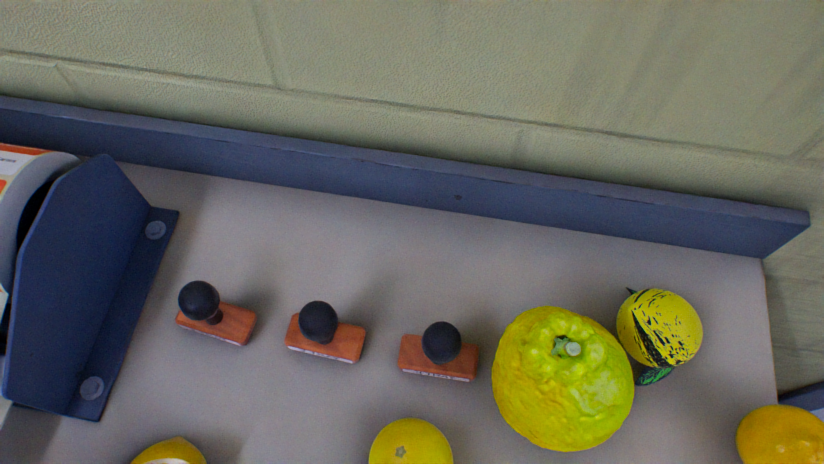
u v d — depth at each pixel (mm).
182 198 577
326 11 397
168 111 544
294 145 519
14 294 405
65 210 442
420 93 456
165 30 444
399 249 549
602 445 470
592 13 360
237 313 505
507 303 524
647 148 467
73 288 466
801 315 696
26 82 543
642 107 426
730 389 489
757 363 498
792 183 475
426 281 535
